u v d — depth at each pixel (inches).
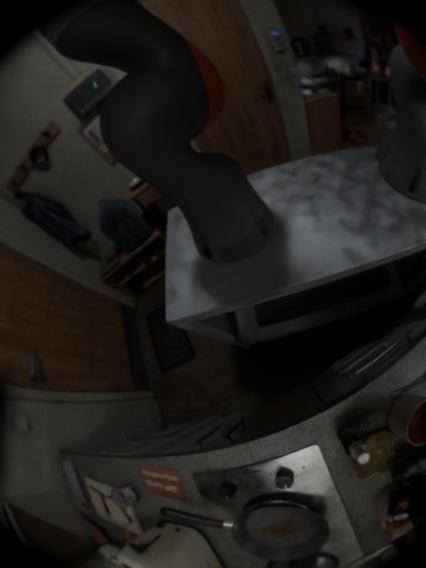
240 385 45.72
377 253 12.47
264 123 43.82
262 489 8.69
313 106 39.76
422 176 9.16
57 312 37.32
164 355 58.31
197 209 13.51
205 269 19.26
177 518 7.18
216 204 13.12
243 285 16.81
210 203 12.95
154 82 5.13
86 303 49.08
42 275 36.57
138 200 43.52
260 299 16.50
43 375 25.51
